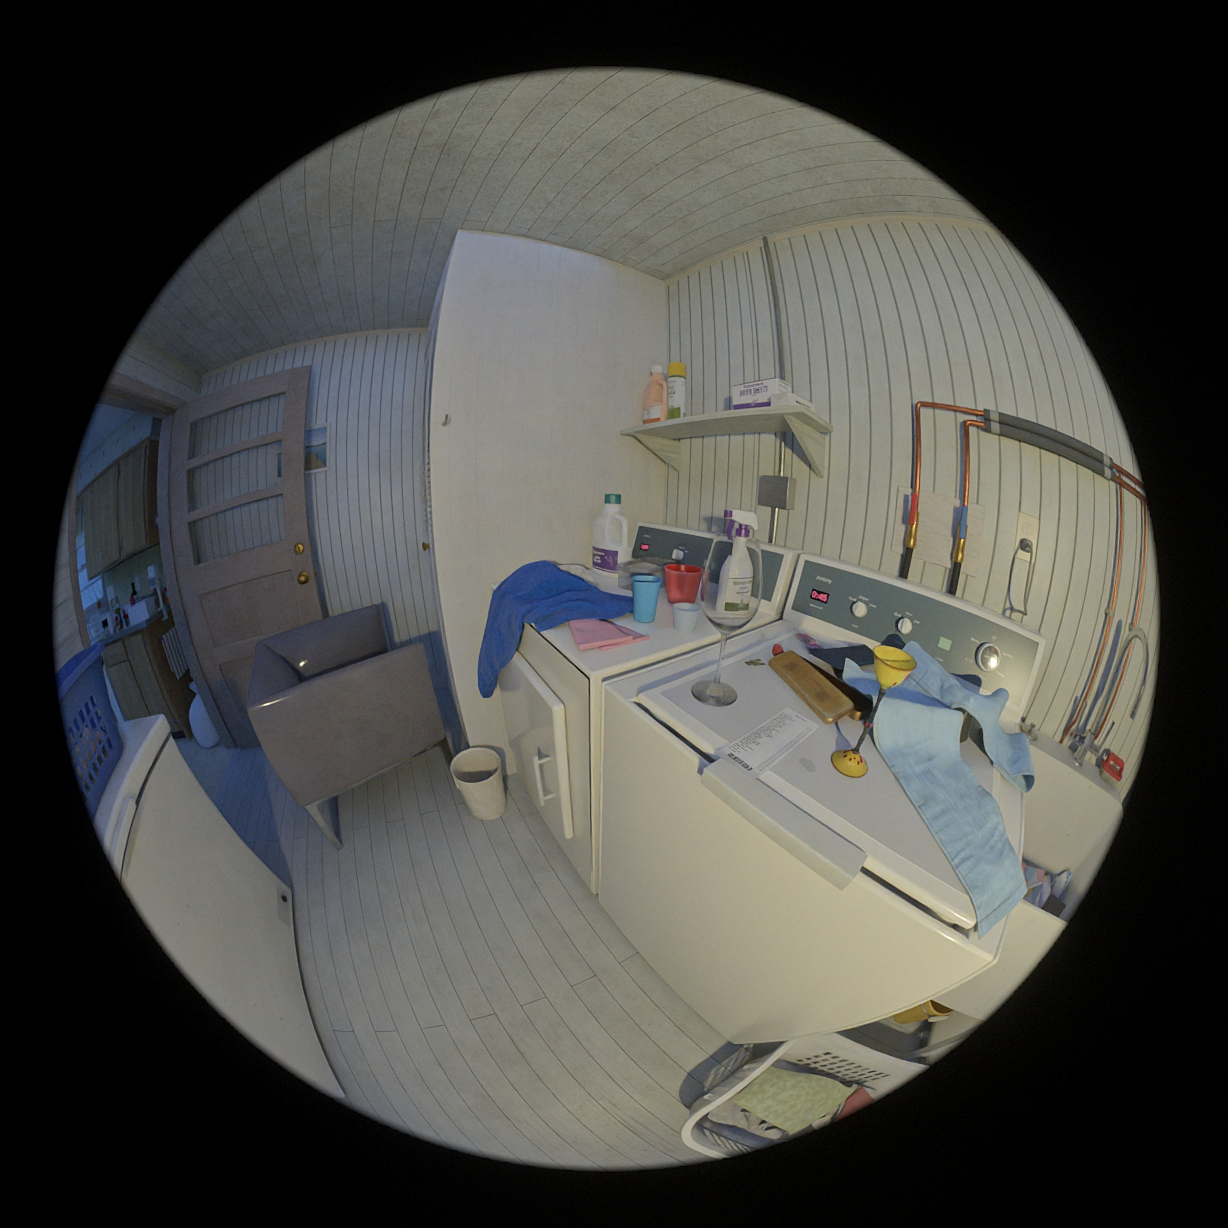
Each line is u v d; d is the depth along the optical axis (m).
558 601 0.823
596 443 1.166
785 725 0.398
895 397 0.539
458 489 0.967
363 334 1.091
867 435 0.653
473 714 1.246
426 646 1.955
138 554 0.667
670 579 0.882
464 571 1.066
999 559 0.412
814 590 0.747
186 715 0.981
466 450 0.936
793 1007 0.213
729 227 0.561
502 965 0.615
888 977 0.114
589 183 0.399
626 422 1.198
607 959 0.669
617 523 1.147
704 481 1.207
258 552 1.050
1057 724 0.242
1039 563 0.303
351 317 0.898
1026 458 0.266
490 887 0.889
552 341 0.929
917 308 0.340
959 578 0.524
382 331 1.146
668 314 1.085
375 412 1.344
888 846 0.198
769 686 0.492
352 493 1.435
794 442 0.856
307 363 0.975
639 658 0.616
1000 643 0.353
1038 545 0.298
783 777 0.314
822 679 0.456
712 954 0.382
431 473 0.903
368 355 1.173
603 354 1.042
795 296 0.631
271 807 0.893
